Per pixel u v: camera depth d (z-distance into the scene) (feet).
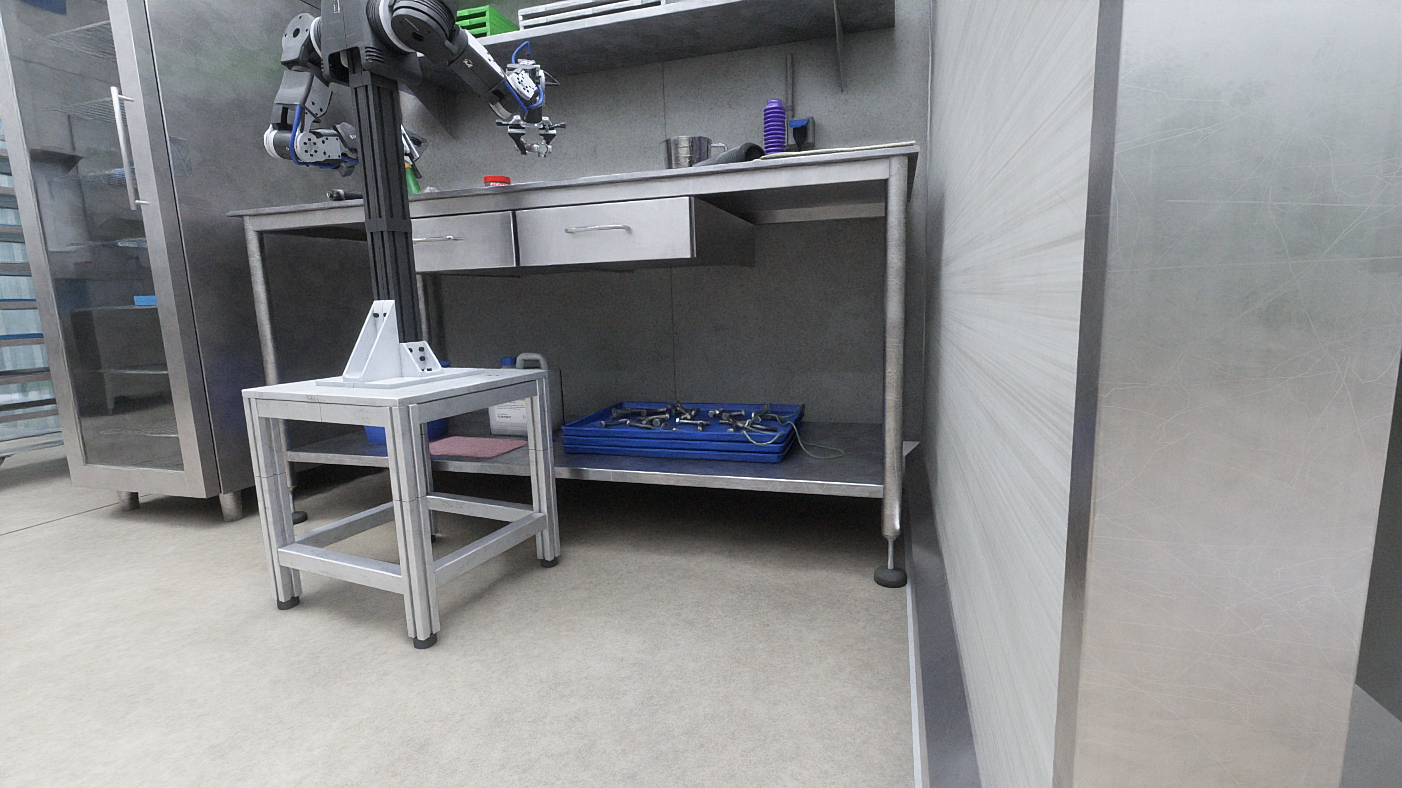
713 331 6.874
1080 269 1.040
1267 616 0.891
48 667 3.640
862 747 2.797
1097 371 0.915
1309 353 0.829
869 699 3.125
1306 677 0.888
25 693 3.395
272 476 4.121
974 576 2.283
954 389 3.115
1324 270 0.811
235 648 3.782
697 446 5.061
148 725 3.099
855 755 2.750
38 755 2.911
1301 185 0.805
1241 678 0.913
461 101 7.339
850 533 5.285
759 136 6.406
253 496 6.873
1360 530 0.843
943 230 3.958
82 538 5.738
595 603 4.203
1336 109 0.783
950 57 3.624
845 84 6.092
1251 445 0.864
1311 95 0.788
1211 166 0.829
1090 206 0.959
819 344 6.557
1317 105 0.788
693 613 4.030
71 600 4.491
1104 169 0.897
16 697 3.361
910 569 4.288
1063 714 1.067
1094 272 0.936
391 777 2.706
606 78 6.784
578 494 6.583
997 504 1.814
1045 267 1.280
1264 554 0.880
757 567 4.681
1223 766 0.938
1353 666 0.870
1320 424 0.838
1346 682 0.875
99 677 3.523
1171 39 0.820
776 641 3.674
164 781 2.724
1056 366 1.183
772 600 4.169
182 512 6.397
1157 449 0.899
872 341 6.394
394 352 4.150
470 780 2.675
